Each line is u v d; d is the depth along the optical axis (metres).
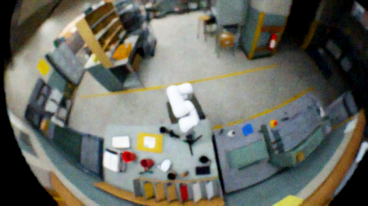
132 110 1.844
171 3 4.818
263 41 1.988
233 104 1.747
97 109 1.864
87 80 2.601
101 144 0.706
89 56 3.372
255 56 2.315
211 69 2.326
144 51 2.763
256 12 1.640
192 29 3.619
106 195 0.242
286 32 3.186
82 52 2.863
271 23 1.646
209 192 0.433
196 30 3.539
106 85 1.957
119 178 0.503
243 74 2.137
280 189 0.231
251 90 1.867
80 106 1.913
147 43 2.535
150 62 2.711
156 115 1.758
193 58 2.616
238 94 1.858
